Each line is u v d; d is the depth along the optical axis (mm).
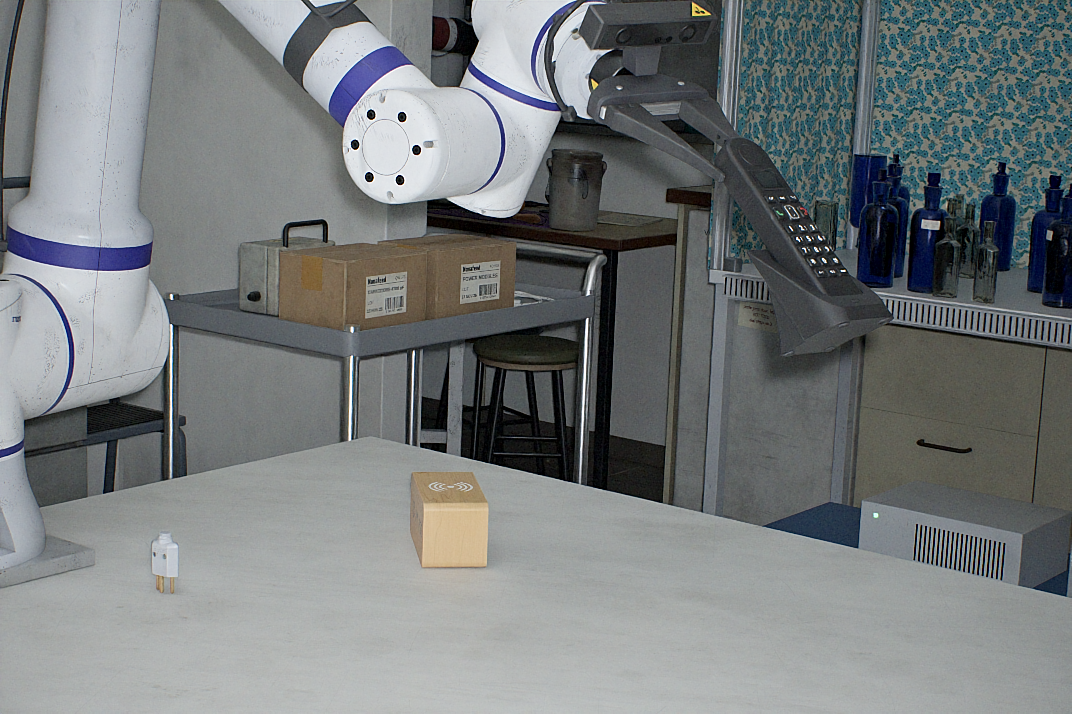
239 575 1950
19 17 1948
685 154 1533
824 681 1704
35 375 1920
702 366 4714
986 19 4004
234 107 3764
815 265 1452
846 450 4295
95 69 1945
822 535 4037
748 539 2165
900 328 4354
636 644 1784
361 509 2227
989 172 4038
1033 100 3959
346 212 3610
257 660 1698
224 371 3878
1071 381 4114
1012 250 4029
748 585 1987
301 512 2203
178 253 3921
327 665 1693
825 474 4533
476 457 5153
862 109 4178
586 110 1676
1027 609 1943
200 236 3873
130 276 2017
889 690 1687
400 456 2501
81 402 2035
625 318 5569
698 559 2076
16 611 1807
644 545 2123
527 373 5232
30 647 1708
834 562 2086
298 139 3665
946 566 3740
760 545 2142
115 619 1795
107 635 1749
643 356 5546
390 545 2082
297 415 3761
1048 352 4138
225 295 3165
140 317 2058
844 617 1892
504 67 1710
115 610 1822
